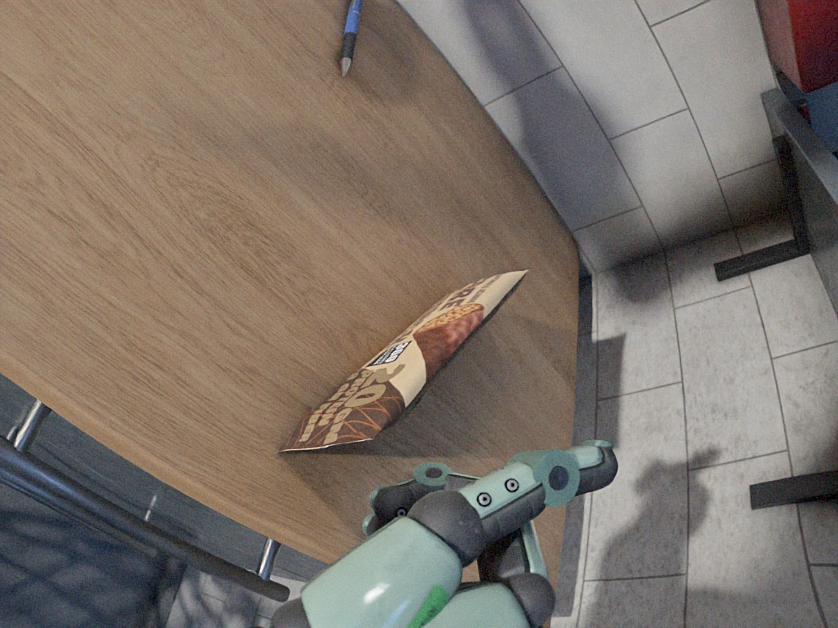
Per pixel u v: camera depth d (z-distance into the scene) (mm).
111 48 182
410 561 91
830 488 295
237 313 213
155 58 202
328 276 263
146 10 201
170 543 226
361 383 226
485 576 126
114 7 186
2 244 135
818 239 363
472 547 99
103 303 164
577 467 116
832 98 369
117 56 184
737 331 450
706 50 377
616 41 401
